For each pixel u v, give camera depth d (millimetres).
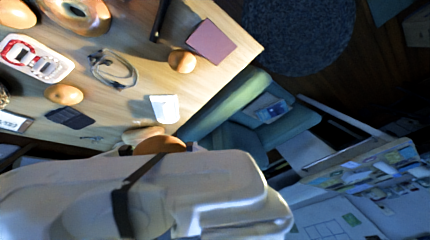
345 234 1554
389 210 1428
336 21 997
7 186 95
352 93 1534
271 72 1209
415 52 1282
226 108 697
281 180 2379
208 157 134
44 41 313
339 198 1740
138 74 391
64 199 82
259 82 620
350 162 806
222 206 83
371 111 1818
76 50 333
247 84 625
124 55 355
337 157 918
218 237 72
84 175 107
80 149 1522
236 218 84
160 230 93
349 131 1586
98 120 481
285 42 1046
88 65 359
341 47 1139
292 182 2241
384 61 1301
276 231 75
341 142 2042
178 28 332
